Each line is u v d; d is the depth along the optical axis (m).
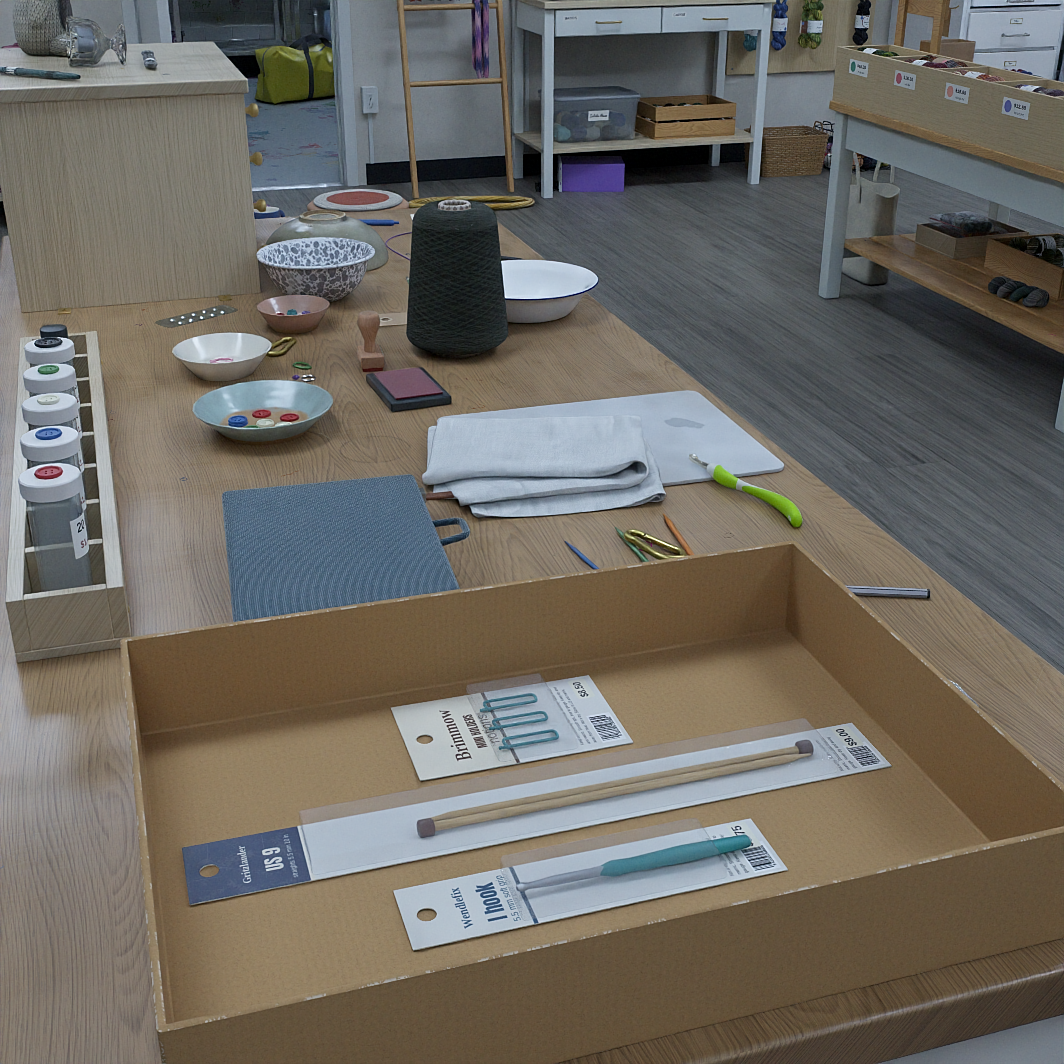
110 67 1.791
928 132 4.197
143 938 0.732
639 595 0.969
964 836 0.804
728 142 6.610
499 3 6.298
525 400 1.463
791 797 0.837
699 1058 0.660
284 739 0.891
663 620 0.984
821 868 0.778
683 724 0.907
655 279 5.197
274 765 0.865
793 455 3.659
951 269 4.578
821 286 4.981
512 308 1.678
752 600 1.001
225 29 10.322
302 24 10.471
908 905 0.684
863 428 3.834
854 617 0.918
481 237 1.525
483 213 1.528
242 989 0.694
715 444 1.343
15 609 0.965
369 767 0.864
